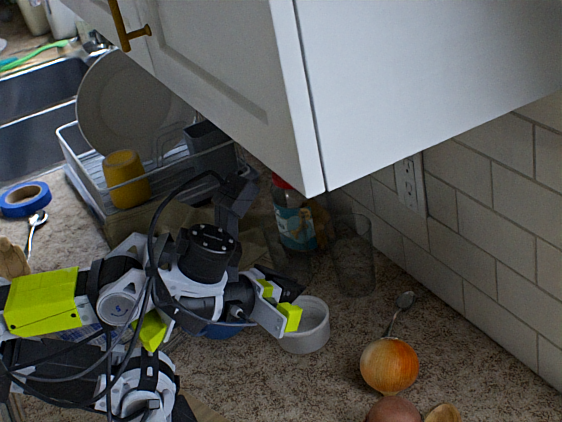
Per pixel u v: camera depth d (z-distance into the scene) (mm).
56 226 1655
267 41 618
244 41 685
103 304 856
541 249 950
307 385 1132
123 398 950
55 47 2713
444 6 661
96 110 1677
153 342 890
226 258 874
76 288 880
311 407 1095
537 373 1070
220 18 717
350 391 1107
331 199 1477
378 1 629
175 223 1538
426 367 1120
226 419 1082
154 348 897
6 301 873
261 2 599
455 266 1154
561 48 744
